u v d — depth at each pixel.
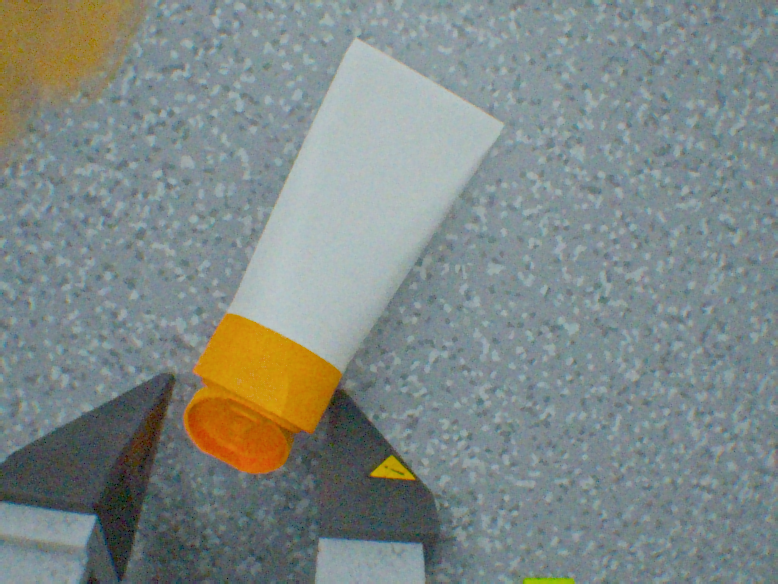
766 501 0.207
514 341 0.193
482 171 0.185
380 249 0.152
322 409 0.145
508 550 0.202
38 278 0.181
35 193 0.178
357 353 0.190
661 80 0.185
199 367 0.139
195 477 0.192
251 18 0.176
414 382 0.192
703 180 0.190
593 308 0.193
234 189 0.182
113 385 0.187
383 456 0.144
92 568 0.114
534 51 0.182
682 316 0.195
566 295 0.192
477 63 0.181
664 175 0.189
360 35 0.178
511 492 0.199
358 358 0.190
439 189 0.166
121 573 0.131
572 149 0.186
